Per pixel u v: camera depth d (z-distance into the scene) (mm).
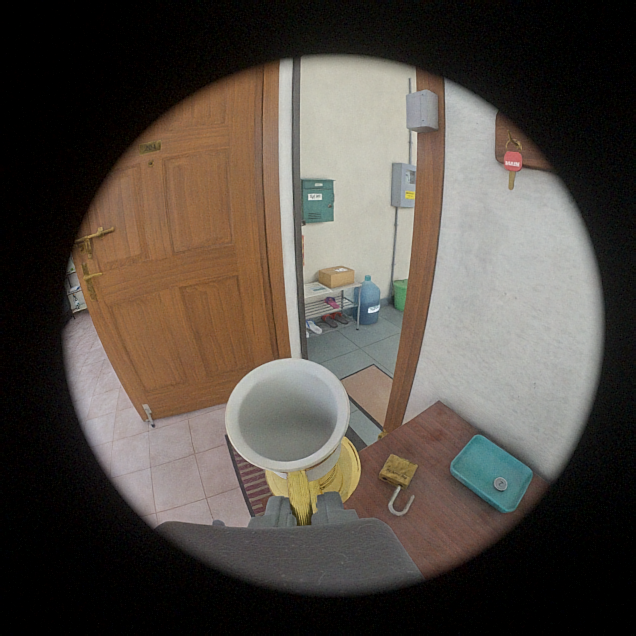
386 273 2772
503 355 338
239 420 111
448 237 374
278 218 1260
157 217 933
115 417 1318
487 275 333
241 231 1163
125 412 1379
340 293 2541
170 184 899
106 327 1001
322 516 75
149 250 985
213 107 801
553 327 257
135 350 1140
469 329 387
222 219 1096
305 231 2054
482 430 397
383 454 365
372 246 2506
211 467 1140
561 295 238
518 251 278
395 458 337
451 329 421
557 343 255
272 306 1480
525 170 226
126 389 1186
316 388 136
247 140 956
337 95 1583
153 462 1091
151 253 992
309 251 2158
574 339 231
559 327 249
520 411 322
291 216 1362
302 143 1676
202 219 1049
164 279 1078
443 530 242
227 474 1117
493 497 268
